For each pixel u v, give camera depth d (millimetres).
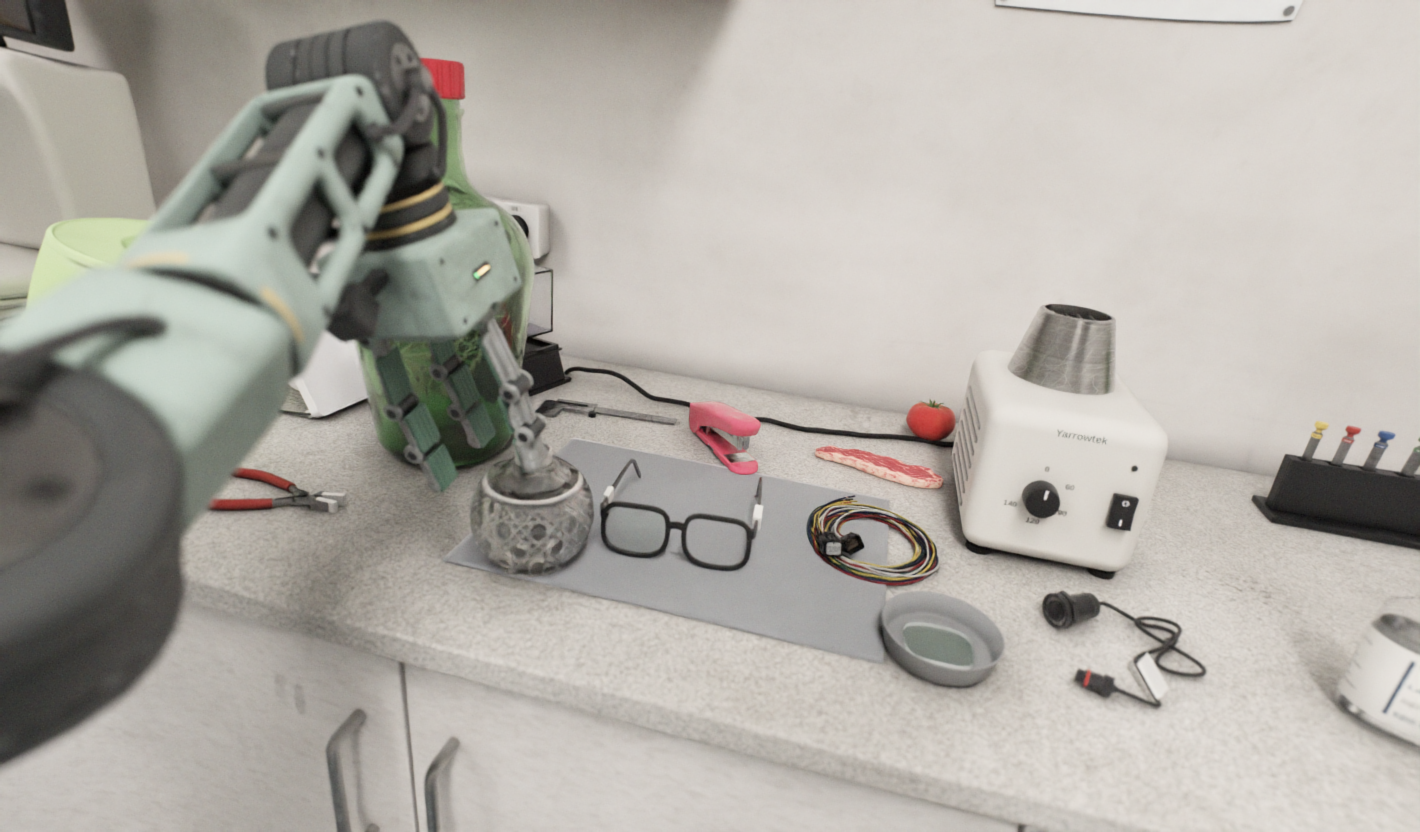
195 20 1096
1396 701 523
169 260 271
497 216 492
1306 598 685
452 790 598
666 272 1053
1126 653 588
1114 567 673
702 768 525
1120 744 497
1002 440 657
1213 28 813
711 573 631
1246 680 569
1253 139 837
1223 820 449
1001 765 472
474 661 522
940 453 915
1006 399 669
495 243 491
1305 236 857
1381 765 512
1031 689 540
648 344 1097
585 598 589
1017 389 693
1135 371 950
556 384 999
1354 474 801
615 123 1001
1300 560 749
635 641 548
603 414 928
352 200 362
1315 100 815
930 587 648
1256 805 463
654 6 941
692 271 1044
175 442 235
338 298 342
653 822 555
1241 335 907
